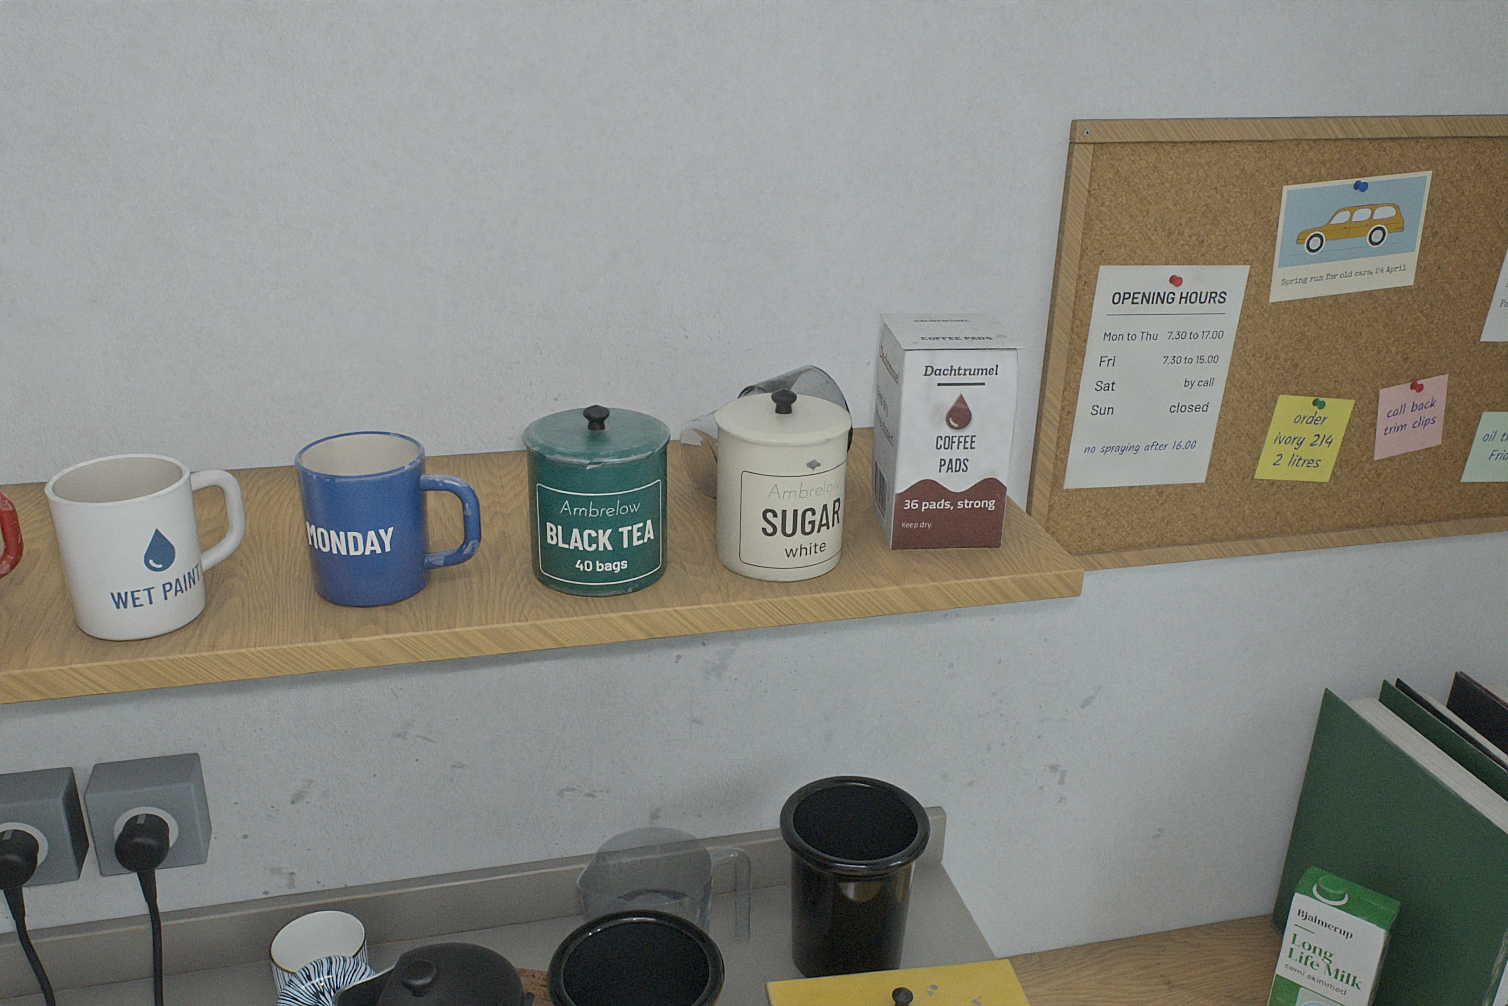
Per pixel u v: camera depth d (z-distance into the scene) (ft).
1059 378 3.953
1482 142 3.995
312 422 3.522
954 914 4.348
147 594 2.656
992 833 4.679
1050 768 4.622
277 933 3.855
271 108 3.195
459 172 3.357
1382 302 4.138
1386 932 4.238
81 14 3.023
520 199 3.420
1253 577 4.497
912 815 3.993
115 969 3.964
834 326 3.768
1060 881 4.851
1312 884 4.390
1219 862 5.010
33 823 3.613
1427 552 4.639
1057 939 4.968
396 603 2.864
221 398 3.441
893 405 3.062
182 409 3.428
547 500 2.847
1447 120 3.917
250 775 3.895
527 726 4.052
